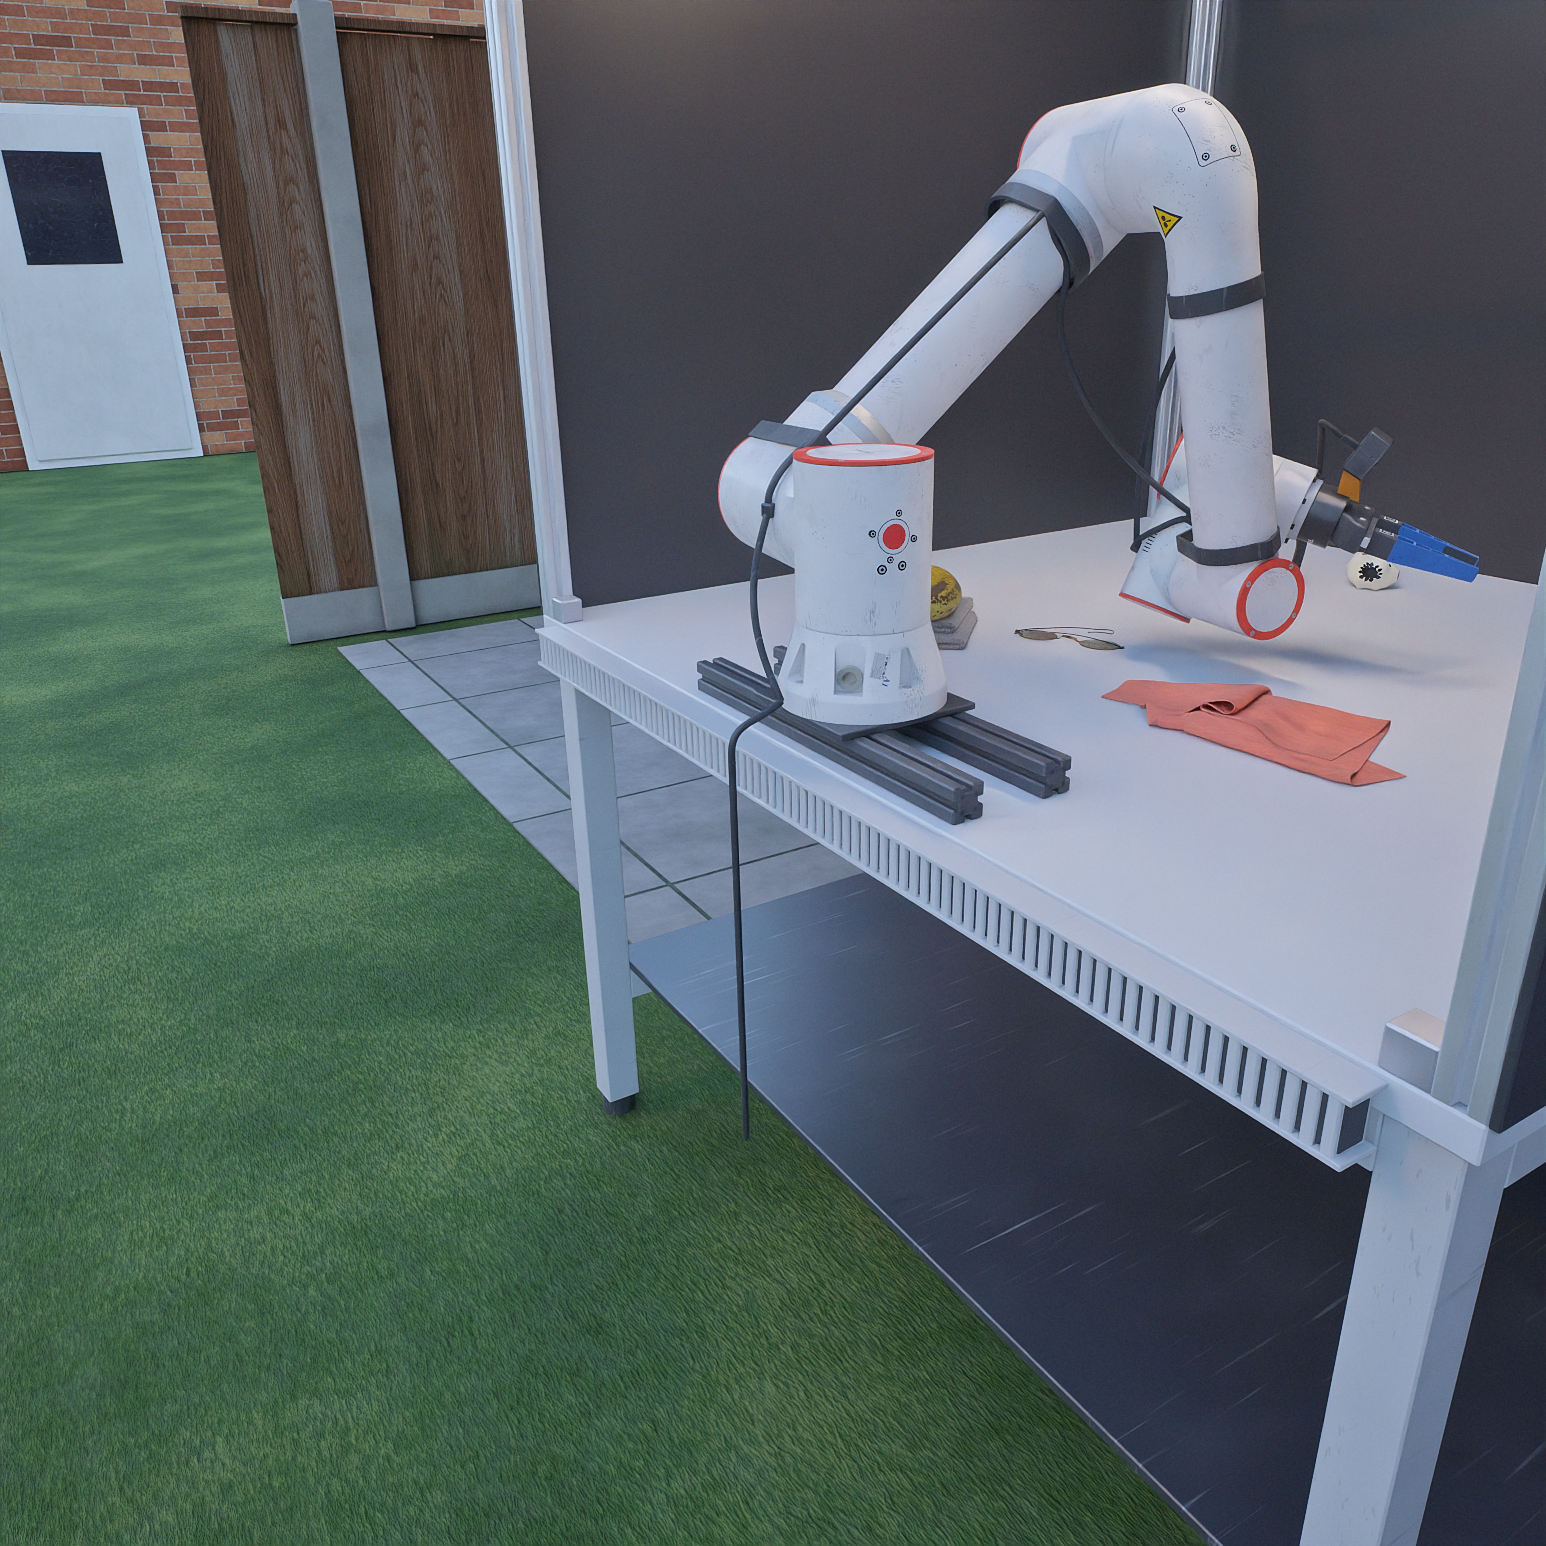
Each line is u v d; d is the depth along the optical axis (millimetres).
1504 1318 1106
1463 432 1612
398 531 4167
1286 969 735
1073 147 1120
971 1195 1267
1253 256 1062
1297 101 1707
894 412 1128
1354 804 954
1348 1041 666
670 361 1532
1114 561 1750
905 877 927
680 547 1619
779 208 1545
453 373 4143
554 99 1366
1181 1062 723
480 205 4021
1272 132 1748
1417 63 1562
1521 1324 1099
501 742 3215
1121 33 1731
